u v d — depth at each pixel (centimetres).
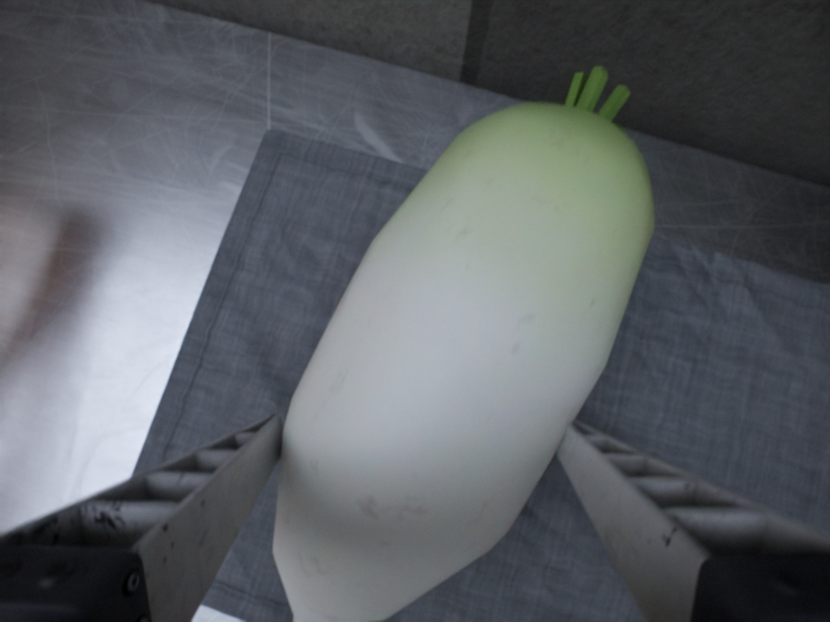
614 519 9.8
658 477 9.6
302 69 22.2
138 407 19.4
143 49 22.4
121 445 19.1
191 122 21.7
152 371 19.7
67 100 21.9
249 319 20.0
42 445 19.1
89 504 8.3
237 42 22.4
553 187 12.5
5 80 22.1
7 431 19.2
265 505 18.6
